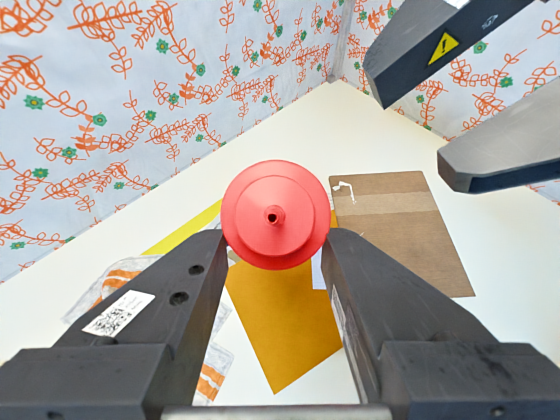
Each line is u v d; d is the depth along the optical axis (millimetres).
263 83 582
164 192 566
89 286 466
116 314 74
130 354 55
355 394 371
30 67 309
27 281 475
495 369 51
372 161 587
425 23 98
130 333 68
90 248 504
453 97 542
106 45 344
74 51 326
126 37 353
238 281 459
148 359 54
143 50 378
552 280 440
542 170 86
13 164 363
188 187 570
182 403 66
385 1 533
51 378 50
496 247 474
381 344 64
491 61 459
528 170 88
